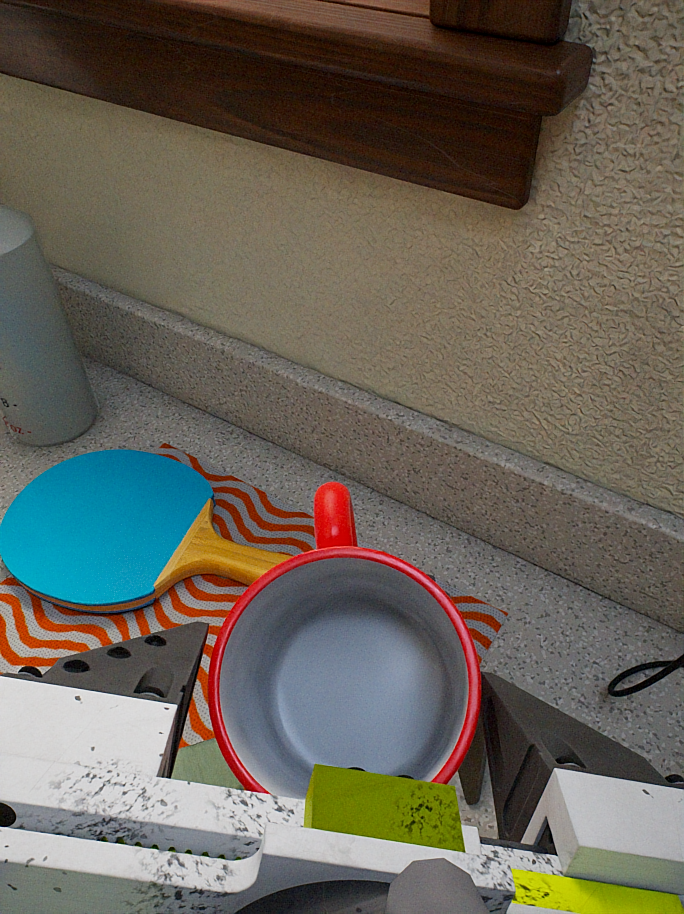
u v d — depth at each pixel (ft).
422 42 1.135
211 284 1.981
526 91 1.081
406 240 1.531
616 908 0.496
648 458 1.533
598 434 1.567
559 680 1.639
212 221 1.824
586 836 0.509
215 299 2.011
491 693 0.730
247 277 1.881
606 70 1.126
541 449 1.685
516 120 1.202
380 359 1.796
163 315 2.137
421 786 0.470
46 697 0.518
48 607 1.807
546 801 0.563
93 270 2.259
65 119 1.895
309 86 1.379
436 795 0.467
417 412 1.822
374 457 1.945
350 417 1.896
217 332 2.073
